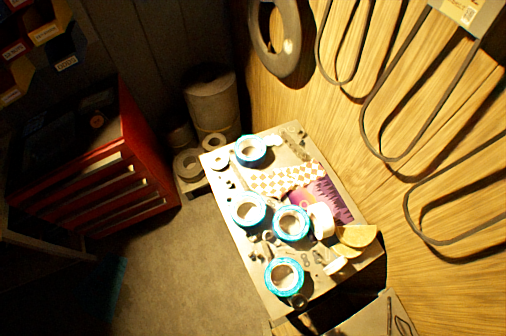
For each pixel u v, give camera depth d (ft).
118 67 3.424
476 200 1.017
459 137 1.020
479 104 0.832
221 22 3.725
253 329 4.048
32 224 4.359
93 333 3.727
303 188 2.476
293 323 3.321
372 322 1.980
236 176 2.532
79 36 2.375
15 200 2.348
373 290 2.534
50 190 2.546
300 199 2.414
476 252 1.078
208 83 3.858
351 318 2.019
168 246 4.876
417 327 1.897
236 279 4.569
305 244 2.181
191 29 3.558
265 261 2.100
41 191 2.533
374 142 1.788
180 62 4.076
